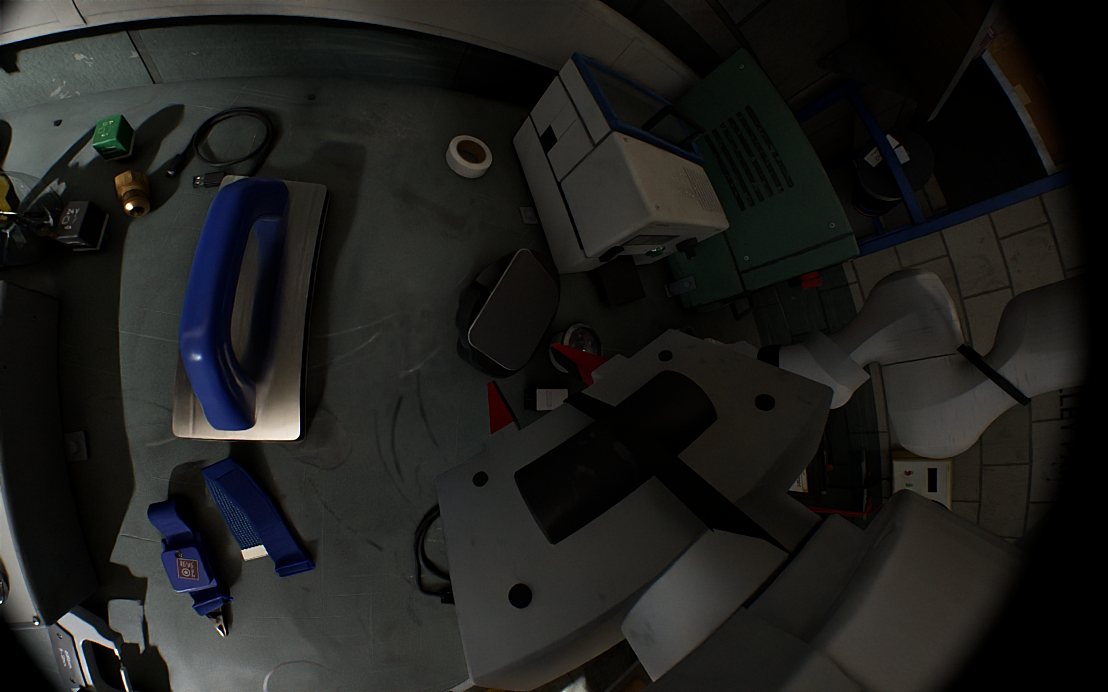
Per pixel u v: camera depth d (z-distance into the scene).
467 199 0.328
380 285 0.258
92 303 0.130
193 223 0.187
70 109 0.123
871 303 0.245
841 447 0.970
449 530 0.080
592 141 0.265
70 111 0.123
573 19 0.253
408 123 0.318
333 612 0.161
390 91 0.319
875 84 0.280
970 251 0.464
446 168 0.326
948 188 0.449
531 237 0.357
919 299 0.184
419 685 0.162
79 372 0.116
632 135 0.255
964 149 0.299
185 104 0.194
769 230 0.319
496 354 0.250
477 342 0.233
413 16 0.215
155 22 0.128
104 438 0.117
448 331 0.277
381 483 0.214
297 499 0.180
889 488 0.736
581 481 0.070
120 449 0.122
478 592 0.059
